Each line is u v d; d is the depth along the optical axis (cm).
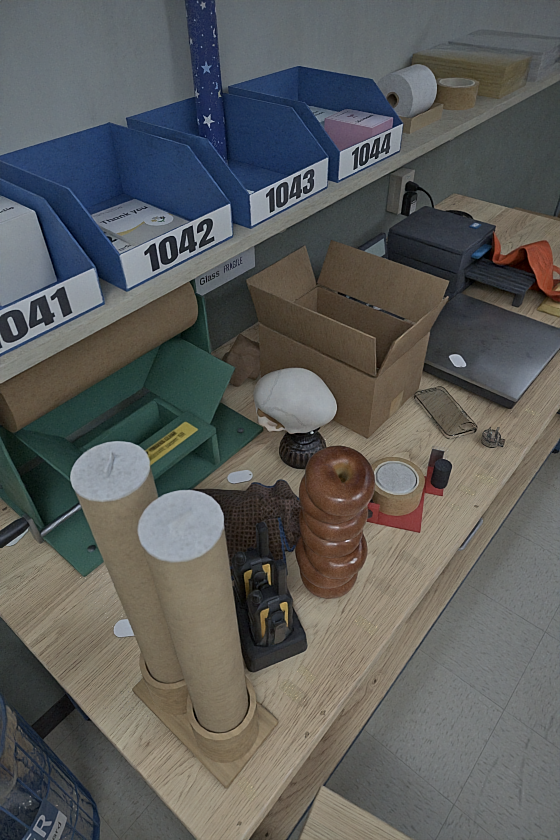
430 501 106.7
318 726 78.5
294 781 134.6
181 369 112.3
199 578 45.8
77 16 83.9
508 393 121.7
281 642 83.0
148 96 98.5
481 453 115.4
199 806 71.9
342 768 154.0
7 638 131.4
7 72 80.1
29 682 145.0
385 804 147.8
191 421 108.0
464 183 216.7
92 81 89.9
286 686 82.5
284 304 110.5
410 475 104.6
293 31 117.4
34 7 79.1
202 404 109.0
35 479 110.8
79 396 105.3
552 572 196.4
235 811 71.5
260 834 127.2
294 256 126.6
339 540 81.6
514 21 190.3
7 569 97.5
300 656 85.7
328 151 101.4
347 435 119.8
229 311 141.5
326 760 137.7
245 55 110.7
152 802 149.0
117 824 145.7
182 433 105.6
